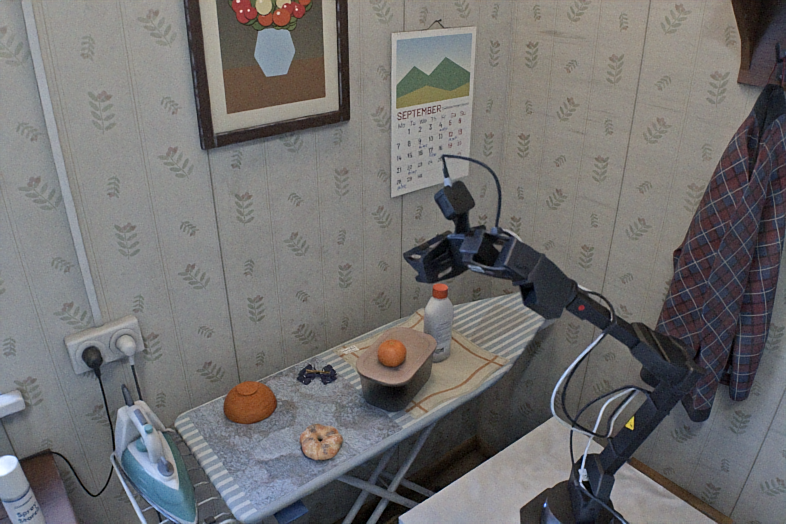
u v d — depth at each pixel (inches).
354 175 58.38
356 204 59.89
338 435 47.85
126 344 46.53
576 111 61.53
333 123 53.76
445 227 69.63
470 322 64.38
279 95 49.67
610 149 59.63
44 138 39.75
